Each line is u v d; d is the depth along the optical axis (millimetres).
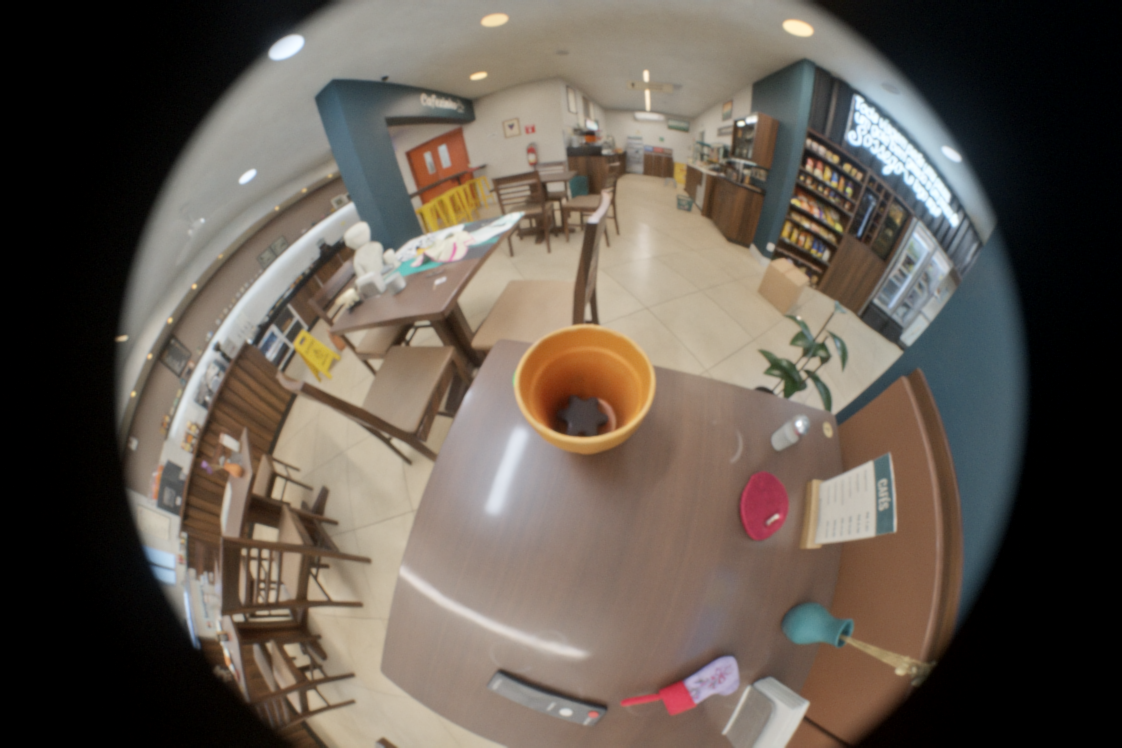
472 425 367
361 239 562
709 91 1148
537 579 239
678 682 107
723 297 1631
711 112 1965
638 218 2638
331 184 1621
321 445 1164
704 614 179
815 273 1747
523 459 333
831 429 283
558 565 250
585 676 142
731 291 1680
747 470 286
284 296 1587
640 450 327
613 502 292
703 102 1720
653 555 246
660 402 364
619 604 211
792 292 1317
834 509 163
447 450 346
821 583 133
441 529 277
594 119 3347
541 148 2803
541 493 306
